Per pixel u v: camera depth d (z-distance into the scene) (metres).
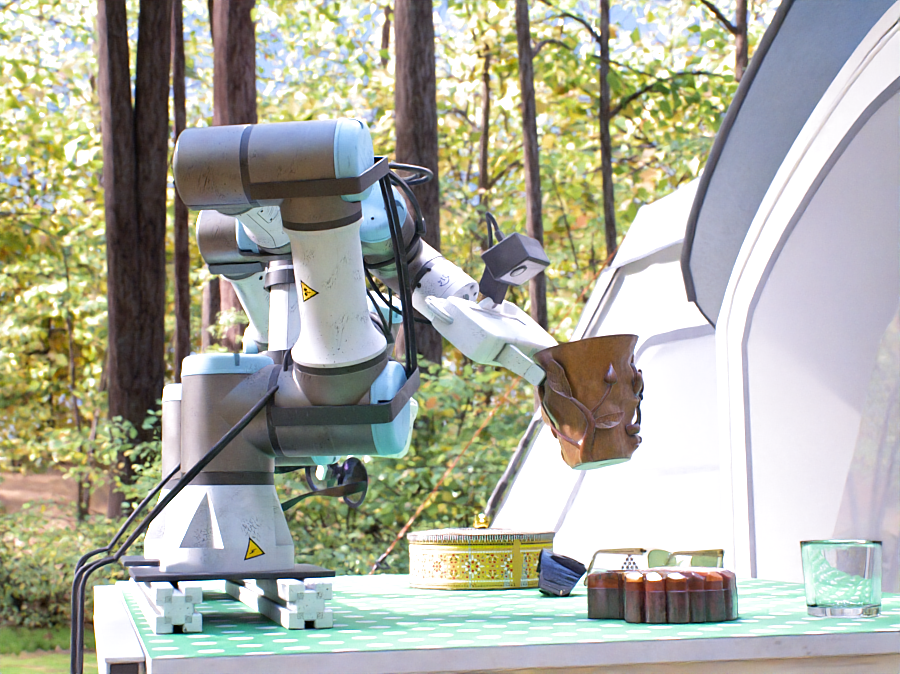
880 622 1.263
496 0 26.733
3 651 8.965
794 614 1.361
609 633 1.192
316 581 1.281
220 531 1.357
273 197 1.301
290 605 1.293
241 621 1.362
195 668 1.050
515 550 1.796
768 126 2.947
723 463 2.940
